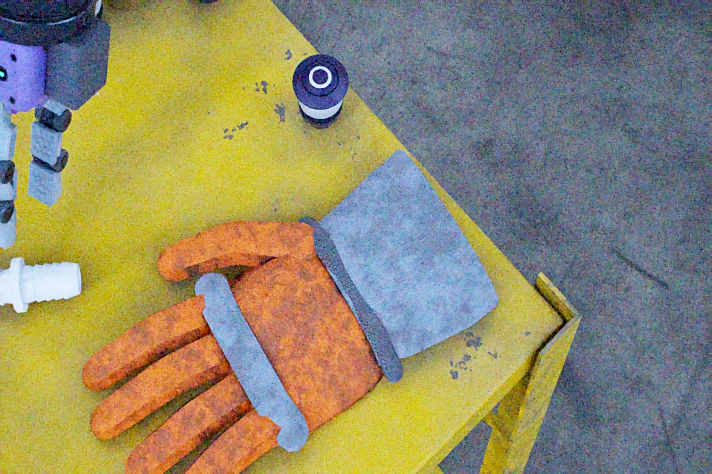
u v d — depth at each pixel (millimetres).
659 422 1806
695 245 1910
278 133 888
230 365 803
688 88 2013
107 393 816
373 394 817
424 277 819
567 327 824
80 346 828
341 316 809
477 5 2069
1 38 683
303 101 852
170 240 857
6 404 812
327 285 818
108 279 846
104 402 793
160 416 810
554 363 864
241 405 790
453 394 817
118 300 840
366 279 818
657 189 1945
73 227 860
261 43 916
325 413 802
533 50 2037
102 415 788
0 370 821
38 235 857
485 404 820
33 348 827
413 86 2010
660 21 2060
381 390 818
